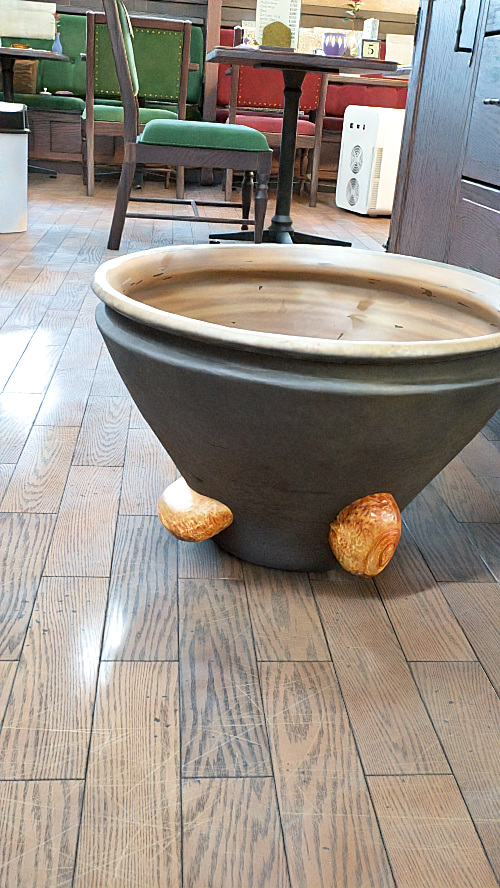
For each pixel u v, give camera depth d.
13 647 0.810
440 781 0.689
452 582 0.982
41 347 1.723
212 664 0.808
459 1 1.563
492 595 0.962
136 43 3.856
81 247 2.803
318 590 0.944
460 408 0.802
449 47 1.611
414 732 0.741
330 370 0.746
